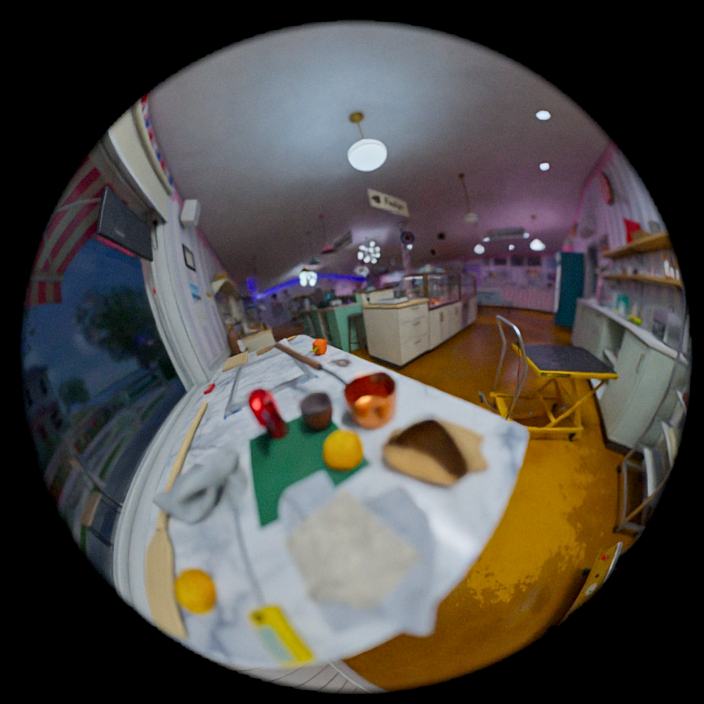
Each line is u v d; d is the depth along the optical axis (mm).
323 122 507
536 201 1478
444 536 110
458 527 114
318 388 491
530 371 1375
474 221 1758
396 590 65
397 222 4139
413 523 126
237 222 1518
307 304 4406
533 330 2424
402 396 385
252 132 389
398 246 6493
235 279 4019
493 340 2394
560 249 2726
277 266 5022
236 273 3565
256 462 250
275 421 289
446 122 471
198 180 543
